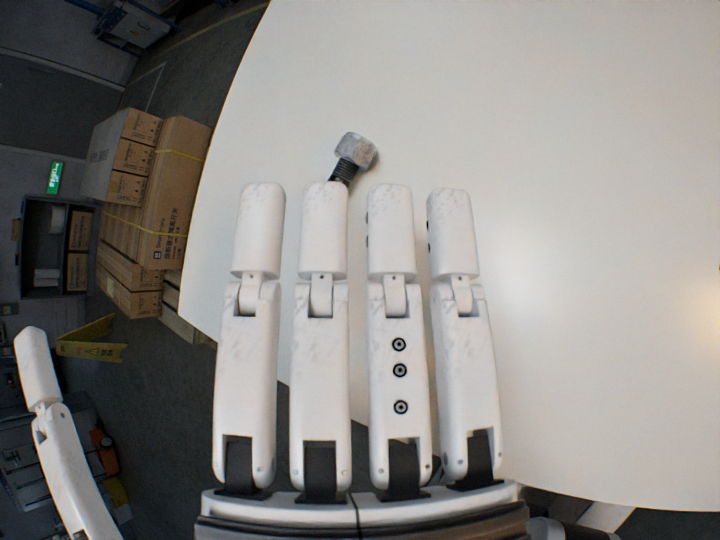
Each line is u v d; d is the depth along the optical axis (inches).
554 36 4.72
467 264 3.18
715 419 3.20
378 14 6.52
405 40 6.26
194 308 9.50
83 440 95.14
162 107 66.12
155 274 51.51
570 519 17.94
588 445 4.77
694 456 3.36
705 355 3.57
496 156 5.60
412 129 6.31
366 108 6.75
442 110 6.01
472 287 3.22
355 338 6.98
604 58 4.27
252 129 8.29
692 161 3.60
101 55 66.10
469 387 2.68
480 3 5.36
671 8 2.81
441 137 6.05
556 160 5.08
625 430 4.41
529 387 5.41
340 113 7.04
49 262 76.15
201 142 45.96
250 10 52.23
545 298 5.30
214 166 9.02
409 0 6.13
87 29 53.50
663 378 4.09
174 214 45.69
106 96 78.97
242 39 52.46
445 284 3.27
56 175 69.92
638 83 3.98
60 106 61.50
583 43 4.44
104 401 93.55
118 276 49.73
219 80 54.81
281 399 47.62
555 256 5.20
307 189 3.24
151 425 71.33
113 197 38.44
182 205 46.74
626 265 4.55
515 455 5.46
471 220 3.34
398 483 2.29
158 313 53.94
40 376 2.09
